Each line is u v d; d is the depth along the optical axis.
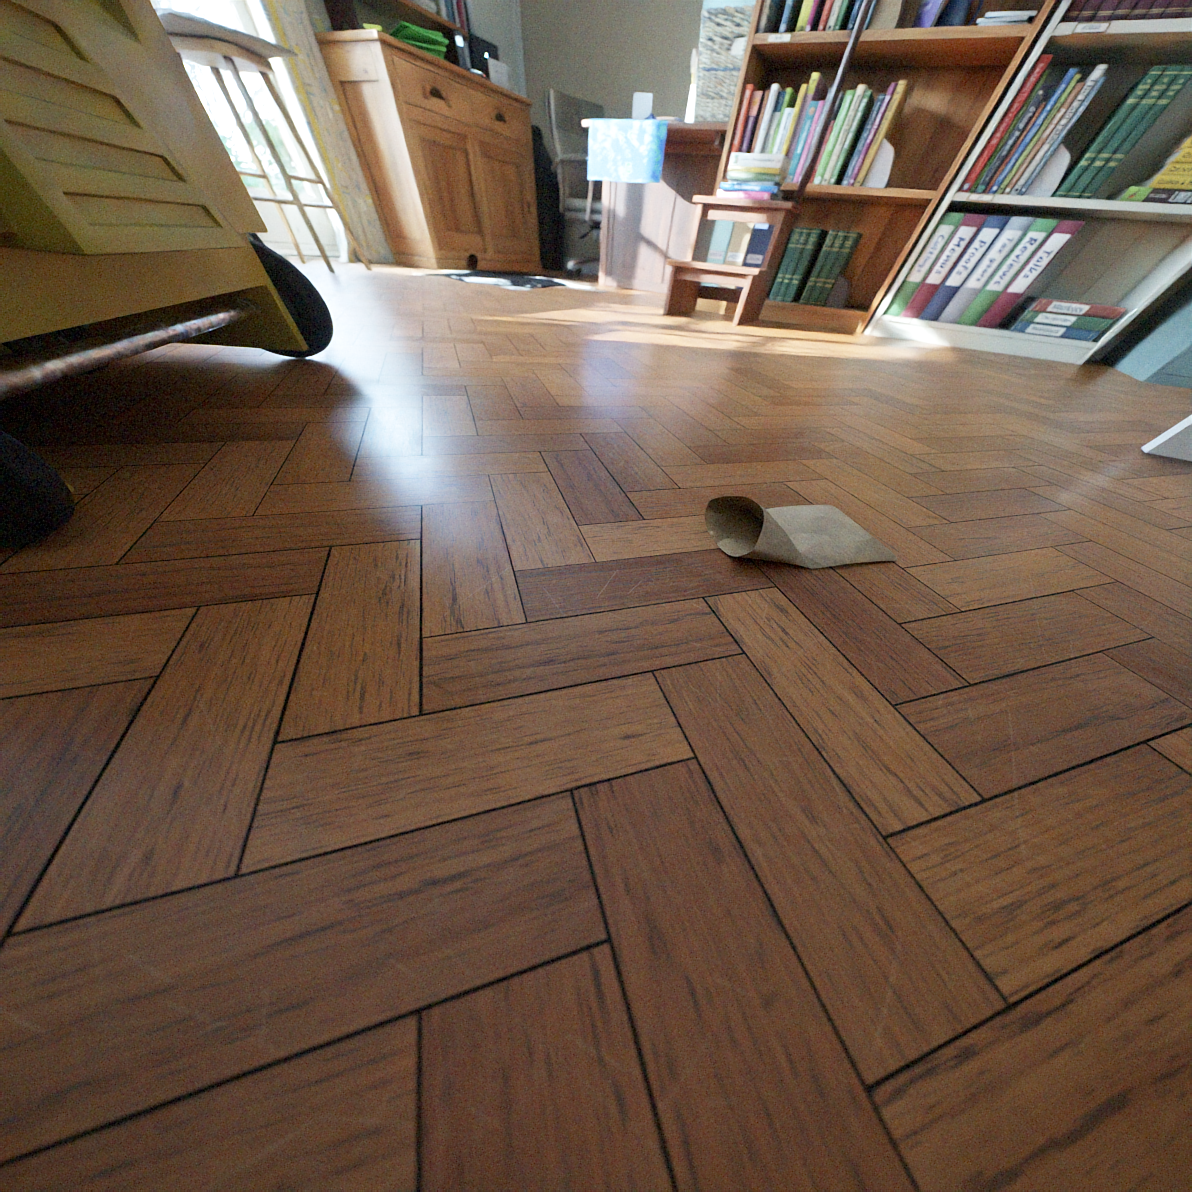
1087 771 0.230
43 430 0.445
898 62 1.298
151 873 0.162
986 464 0.608
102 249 0.304
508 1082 0.129
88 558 0.297
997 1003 0.153
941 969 0.159
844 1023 0.145
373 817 0.183
